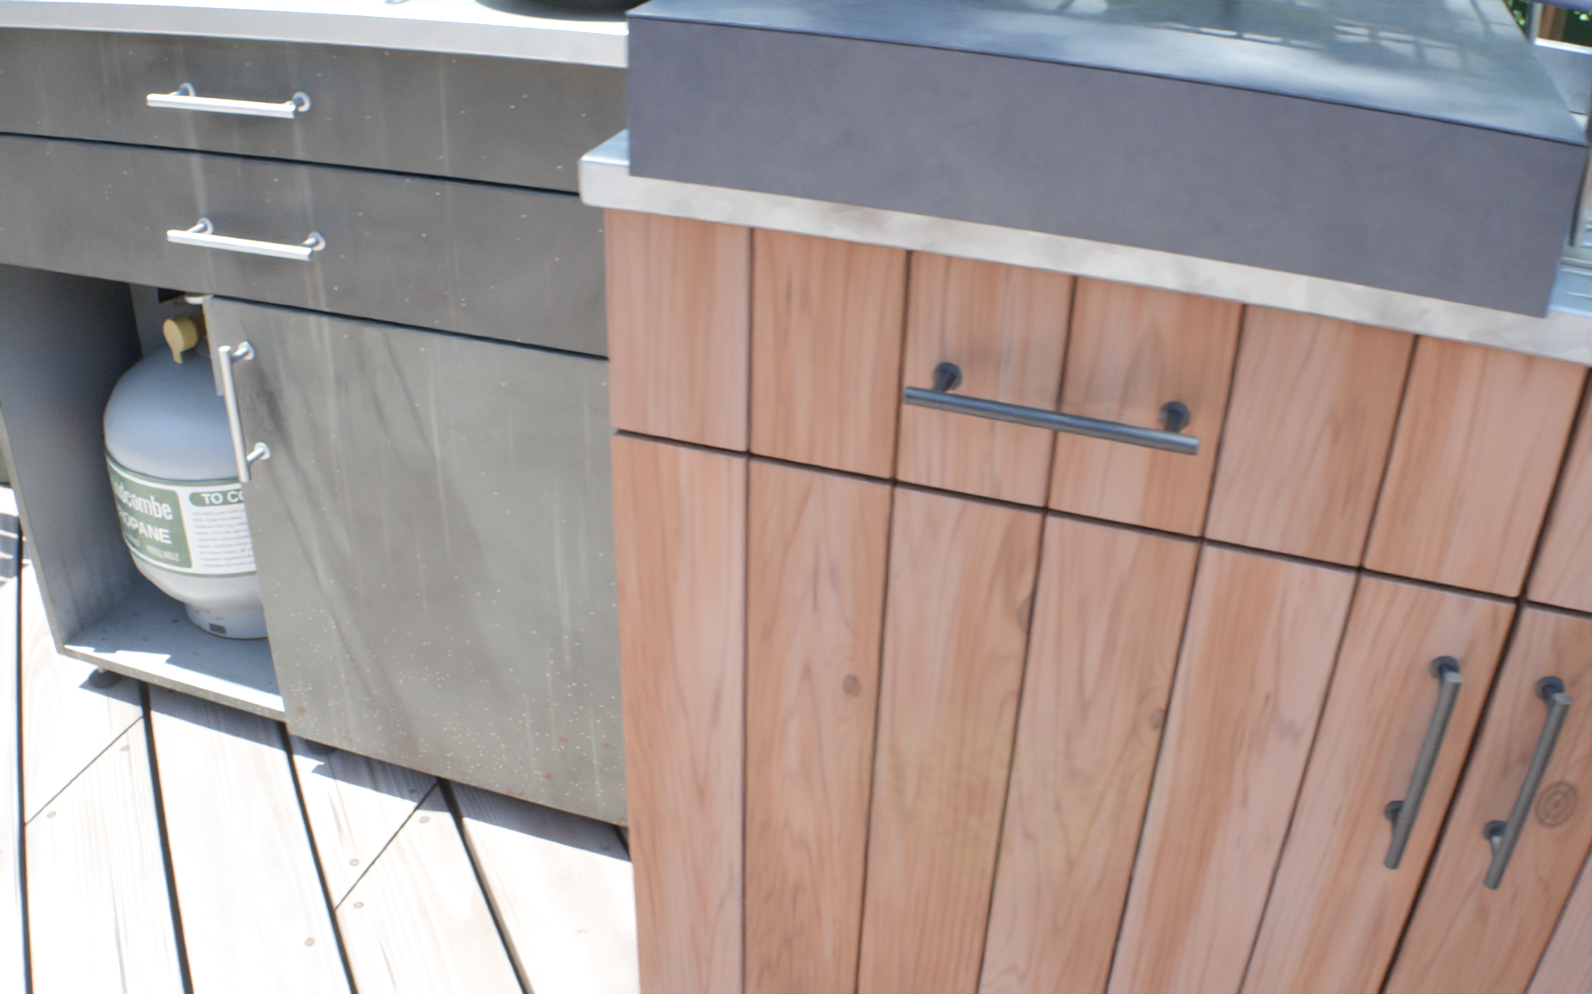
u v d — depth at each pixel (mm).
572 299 1254
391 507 1431
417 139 1222
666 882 1113
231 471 1603
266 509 1486
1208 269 748
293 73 1226
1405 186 673
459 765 1583
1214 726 897
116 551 1816
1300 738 882
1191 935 984
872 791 1016
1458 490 777
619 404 914
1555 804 850
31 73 1310
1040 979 1046
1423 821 884
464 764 1580
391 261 1291
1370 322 736
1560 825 856
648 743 1046
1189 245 721
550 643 1453
